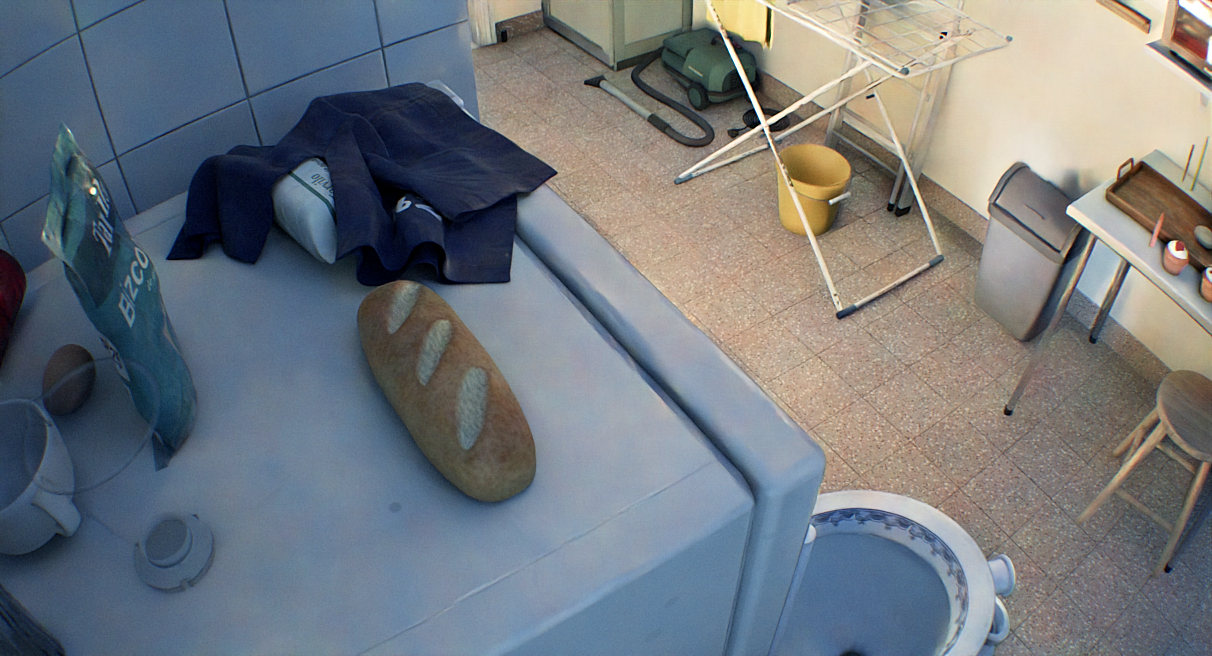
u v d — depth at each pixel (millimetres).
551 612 453
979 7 2445
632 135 3405
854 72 2152
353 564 475
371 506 503
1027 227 2344
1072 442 2287
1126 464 1923
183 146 786
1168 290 1659
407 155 750
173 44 712
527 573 470
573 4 3791
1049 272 2332
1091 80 2187
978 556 1431
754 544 561
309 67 818
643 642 539
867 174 3201
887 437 2337
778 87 3520
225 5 722
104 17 646
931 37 2693
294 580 467
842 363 2533
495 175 713
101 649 427
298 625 447
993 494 2185
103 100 698
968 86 2654
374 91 795
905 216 3019
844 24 2721
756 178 3185
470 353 528
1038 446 2286
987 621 1340
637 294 628
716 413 551
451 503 504
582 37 3842
